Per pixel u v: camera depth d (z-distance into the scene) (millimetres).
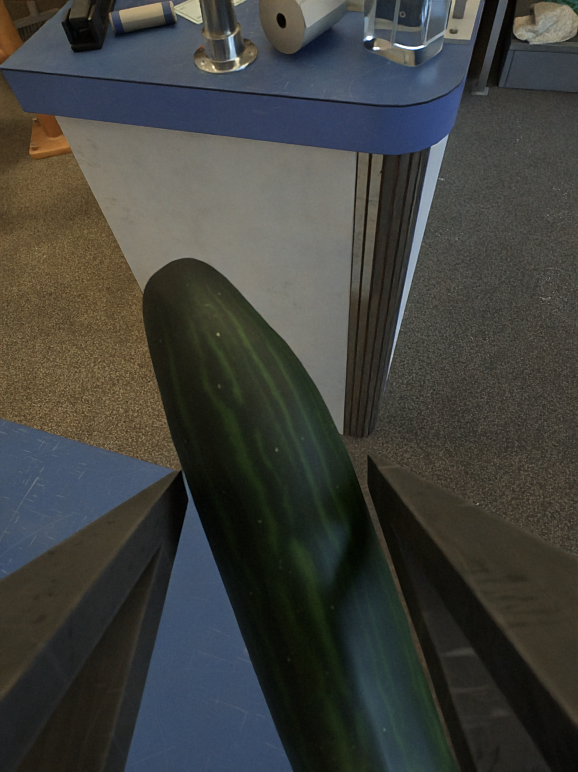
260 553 96
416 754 103
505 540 74
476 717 76
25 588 73
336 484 104
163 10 628
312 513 98
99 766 76
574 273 1531
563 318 1450
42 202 1942
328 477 103
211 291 111
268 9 556
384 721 99
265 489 96
